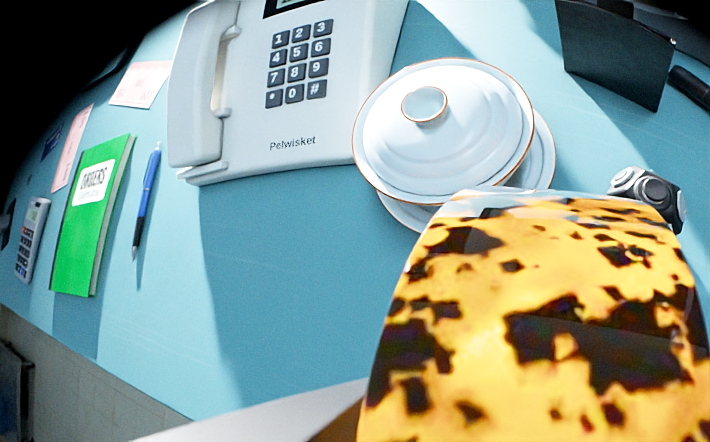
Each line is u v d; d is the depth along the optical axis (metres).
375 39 0.219
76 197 0.379
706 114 0.198
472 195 0.070
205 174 0.303
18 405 1.929
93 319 0.410
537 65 0.227
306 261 0.312
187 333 0.361
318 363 0.325
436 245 0.058
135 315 0.382
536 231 0.057
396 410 0.050
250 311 0.335
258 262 0.324
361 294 0.304
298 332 0.325
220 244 0.333
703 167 0.212
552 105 0.234
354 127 0.213
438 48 0.243
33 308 0.472
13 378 1.880
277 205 0.310
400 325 0.053
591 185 0.241
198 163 0.283
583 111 0.228
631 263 0.051
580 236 0.056
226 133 0.278
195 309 0.353
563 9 0.147
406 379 0.051
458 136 0.187
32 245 0.434
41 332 1.919
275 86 0.248
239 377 0.350
